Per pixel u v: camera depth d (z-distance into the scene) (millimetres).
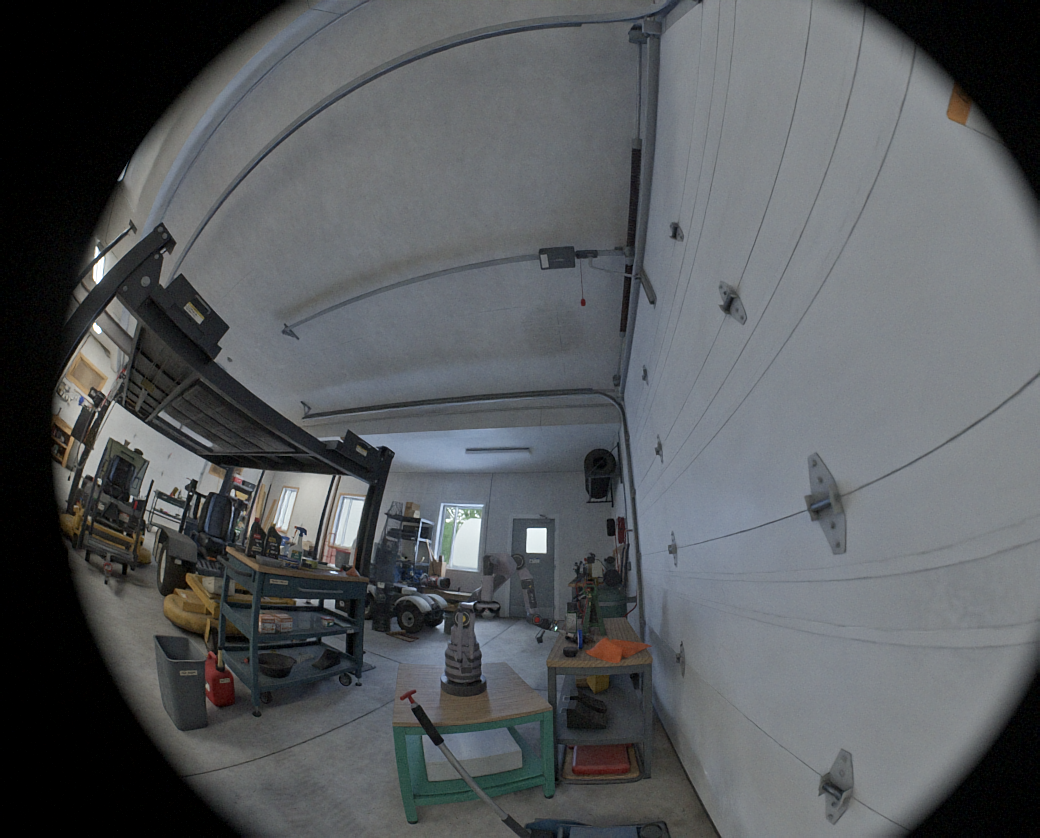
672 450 1160
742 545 564
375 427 3442
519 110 768
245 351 1828
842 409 279
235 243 801
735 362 590
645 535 1740
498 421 3338
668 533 1213
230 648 444
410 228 1316
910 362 155
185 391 589
